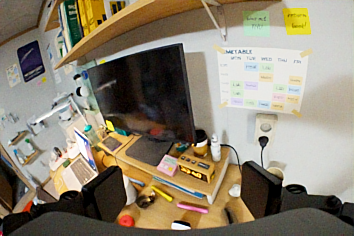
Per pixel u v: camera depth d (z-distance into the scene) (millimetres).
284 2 239
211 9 338
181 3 259
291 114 392
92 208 51
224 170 560
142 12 262
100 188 61
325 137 357
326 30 216
